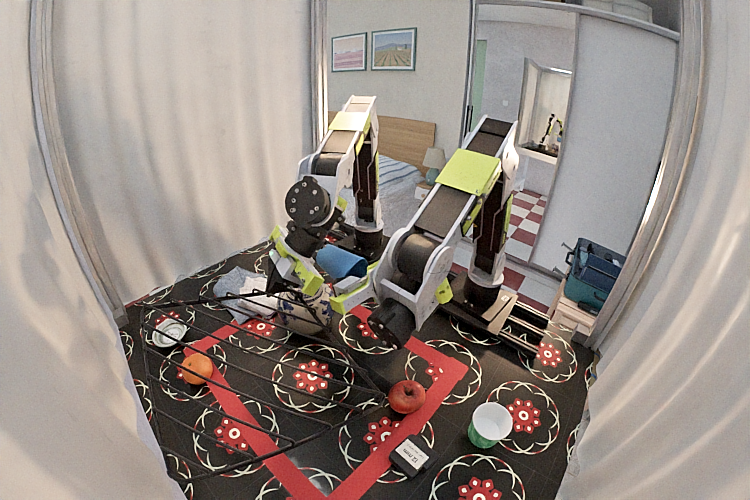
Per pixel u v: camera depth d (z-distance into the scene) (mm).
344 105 594
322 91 913
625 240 1494
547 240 1947
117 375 461
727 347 116
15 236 189
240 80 739
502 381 542
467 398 514
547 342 623
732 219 157
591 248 1278
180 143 670
